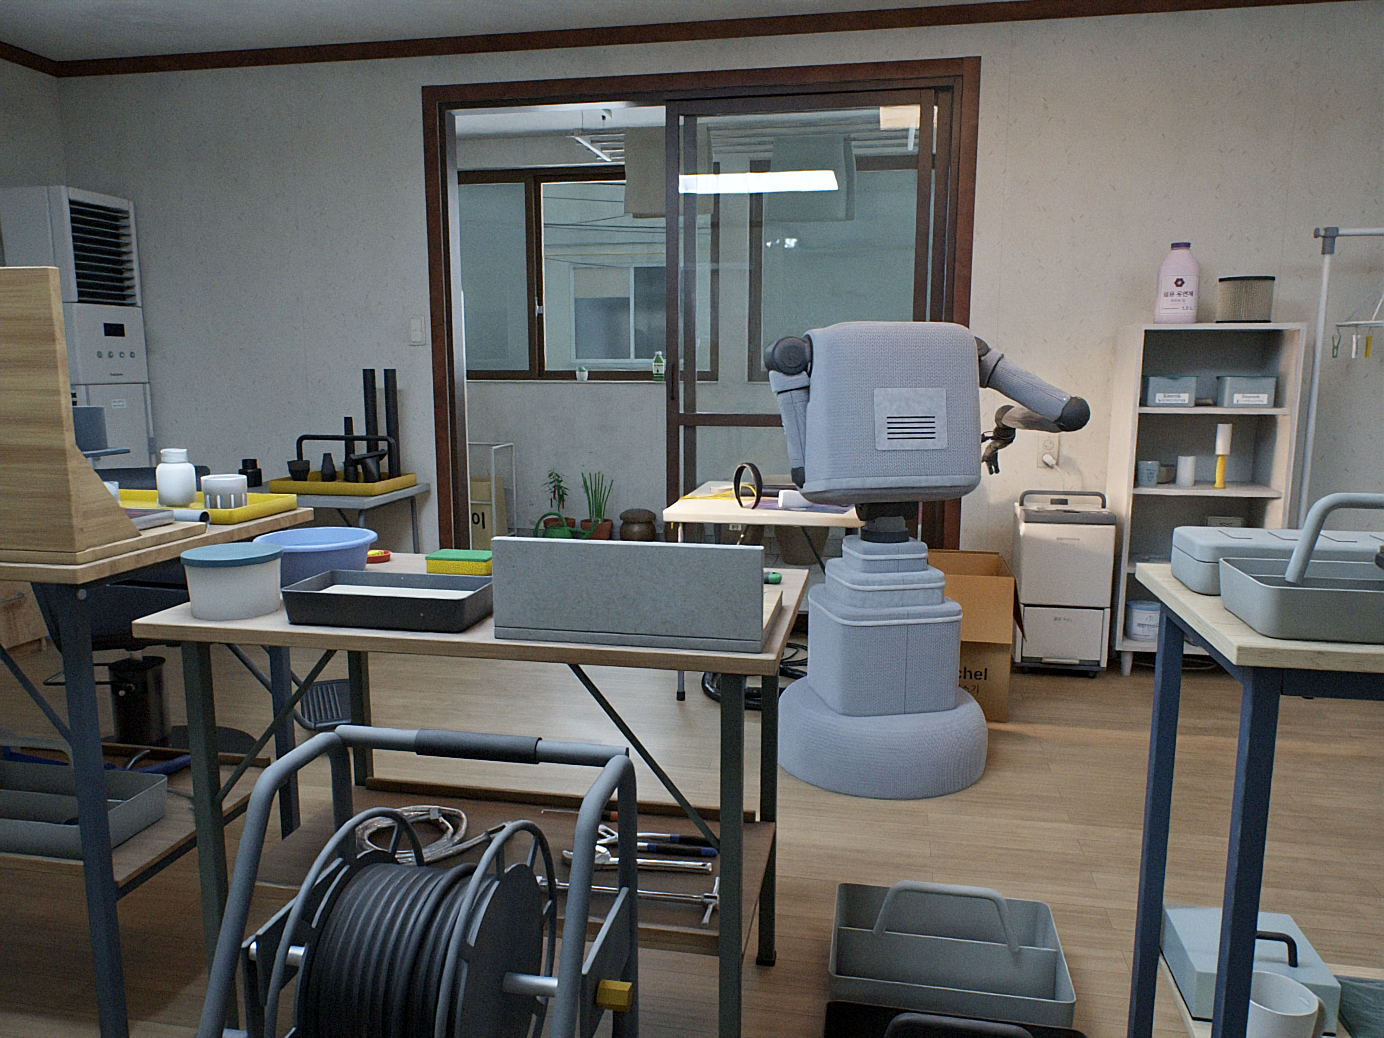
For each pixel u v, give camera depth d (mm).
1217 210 3478
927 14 3526
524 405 5815
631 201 4500
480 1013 936
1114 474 3555
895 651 2556
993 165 3592
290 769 1040
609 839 1677
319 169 4076
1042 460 3713
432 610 1333
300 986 923
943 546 3827
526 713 3113
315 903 1107
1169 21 3416
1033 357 3667
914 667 2573
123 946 1874
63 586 1419
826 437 2496
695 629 1260
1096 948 1872
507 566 1295
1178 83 3440
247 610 1415
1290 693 1104
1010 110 3553
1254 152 3429
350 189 4064
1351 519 3550
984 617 2976
